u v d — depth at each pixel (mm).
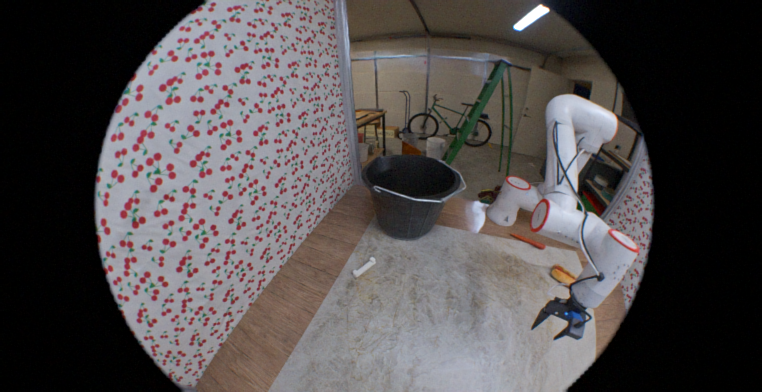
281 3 254
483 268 548
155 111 156
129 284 133
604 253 149
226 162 339
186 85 191
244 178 397
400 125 4313
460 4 1177
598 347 179
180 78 172
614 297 289
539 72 2015
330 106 648
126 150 125
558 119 288
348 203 887
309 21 374
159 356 132
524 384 218
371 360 350
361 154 2322
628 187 368
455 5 1234
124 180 133
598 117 232
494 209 723
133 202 157
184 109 210
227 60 242
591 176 1300
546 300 405
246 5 183
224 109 292
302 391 271
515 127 3238
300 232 668
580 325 140
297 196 612
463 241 654
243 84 307
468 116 2183
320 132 641
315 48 457
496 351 324
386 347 378
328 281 550
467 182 2299
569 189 243
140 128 140
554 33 983
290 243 622
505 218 695
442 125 3925
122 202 134
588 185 1262
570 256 515
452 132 3394
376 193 505
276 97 411
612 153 891
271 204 505
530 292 443
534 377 224
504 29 1601
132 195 153
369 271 576
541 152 3009
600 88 1047
